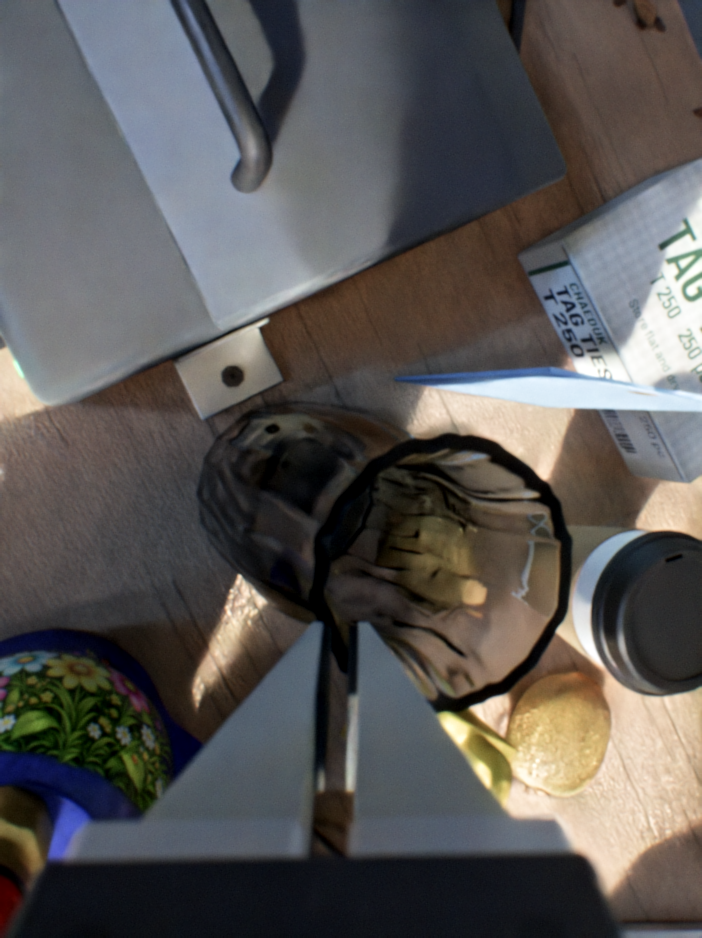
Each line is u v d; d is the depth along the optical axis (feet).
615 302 1.355
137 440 1.276
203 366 1.300
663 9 1.590
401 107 0.971
